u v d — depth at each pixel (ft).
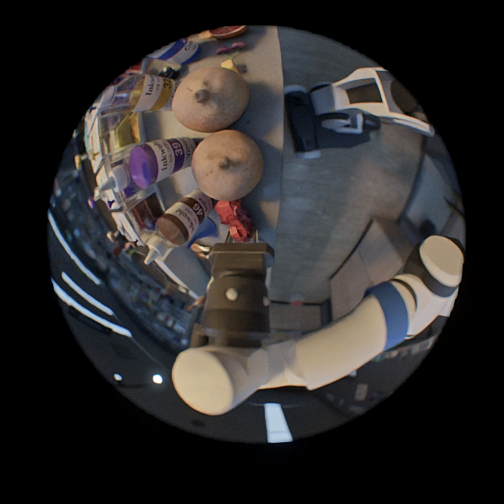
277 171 0.680
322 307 9.287
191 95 0.204
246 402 2.503
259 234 1.069
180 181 0.828
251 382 0.165
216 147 0.389
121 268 7.105
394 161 1.678
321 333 0.249
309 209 3.874
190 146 0.529
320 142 2.015
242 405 2.099
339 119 0.759
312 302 9.998
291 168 3.100
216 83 0.187
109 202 0.424
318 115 0.873
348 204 3.345
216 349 0.259
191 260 1.504
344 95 0.438
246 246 0.664
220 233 1.160
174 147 0.422
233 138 0.395
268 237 1.073
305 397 2.741
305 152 2.233
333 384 2.375
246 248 0.652
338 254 5.017
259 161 0.490
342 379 2.167
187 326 8.883
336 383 2.258
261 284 0.480
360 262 3.728
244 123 0.501
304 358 0.189
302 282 7.339
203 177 0.464
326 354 0.172
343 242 4.475
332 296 5.436
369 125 0.983
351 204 3.308
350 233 4.086
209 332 0.300
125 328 4.861
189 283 1.453
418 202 1.847
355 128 1.252
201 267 1.767
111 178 0.201
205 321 0.332
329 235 4.408
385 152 1.687
